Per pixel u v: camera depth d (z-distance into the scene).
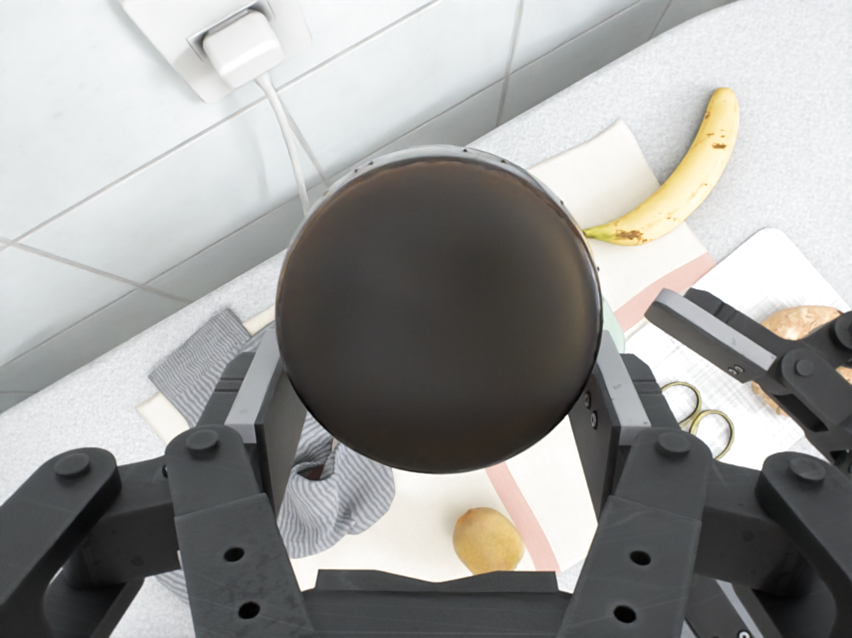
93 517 0.103
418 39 0.512
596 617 0.078
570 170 0.582
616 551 0.086
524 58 0.656
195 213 0.582
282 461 0.135
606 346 0.142
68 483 0.105
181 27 0.350
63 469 0.105
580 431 0.145
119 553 0.110
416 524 0.560
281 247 0.788
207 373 0.572
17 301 0.554
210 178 0.539
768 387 0.217
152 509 0.108
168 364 0.573
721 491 0.110
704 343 0.215
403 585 0.090
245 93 0.454
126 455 0.574
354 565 0.557
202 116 0.452
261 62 0.369
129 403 0.578
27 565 0.091
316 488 0.516
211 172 0.530
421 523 0.560
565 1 0.587
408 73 0.555
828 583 0.093
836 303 0.563
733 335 0.208
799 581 0.108
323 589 0.090
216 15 0.356
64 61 0.340
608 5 0.645
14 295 0.542
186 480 0.105
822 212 0.573
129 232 0.549
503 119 0.791
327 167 0.644
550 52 0.677
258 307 0.582
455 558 0.556
